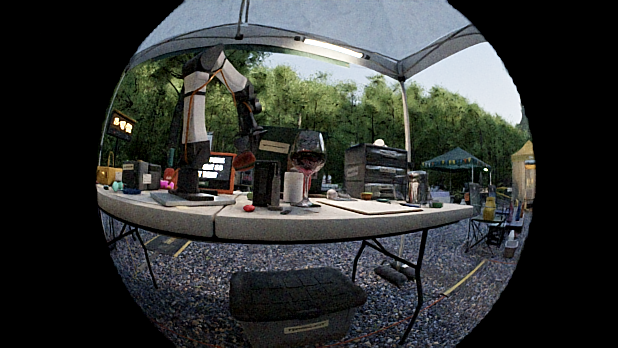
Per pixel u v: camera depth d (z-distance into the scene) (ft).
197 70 1.156
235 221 1.015
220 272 4.292
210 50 1.184
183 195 1.181
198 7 2.242
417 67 4.336
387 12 3.314
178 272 3.529
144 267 2.805
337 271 3.201
